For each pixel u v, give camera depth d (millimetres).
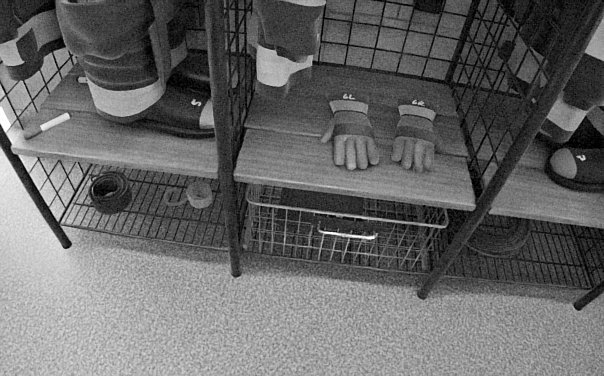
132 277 1187
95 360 1008
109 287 1156
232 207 962
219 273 1225
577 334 1157
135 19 693
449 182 912
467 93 1166
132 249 1251
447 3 1052
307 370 1053
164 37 750
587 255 1370
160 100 886
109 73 772
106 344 1042
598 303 1236
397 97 1086
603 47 583
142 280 1184
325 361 1073
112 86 802
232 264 1165
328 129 952
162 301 1147
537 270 1313
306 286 1221
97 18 664
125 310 1115
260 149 931
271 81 741
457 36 1126
